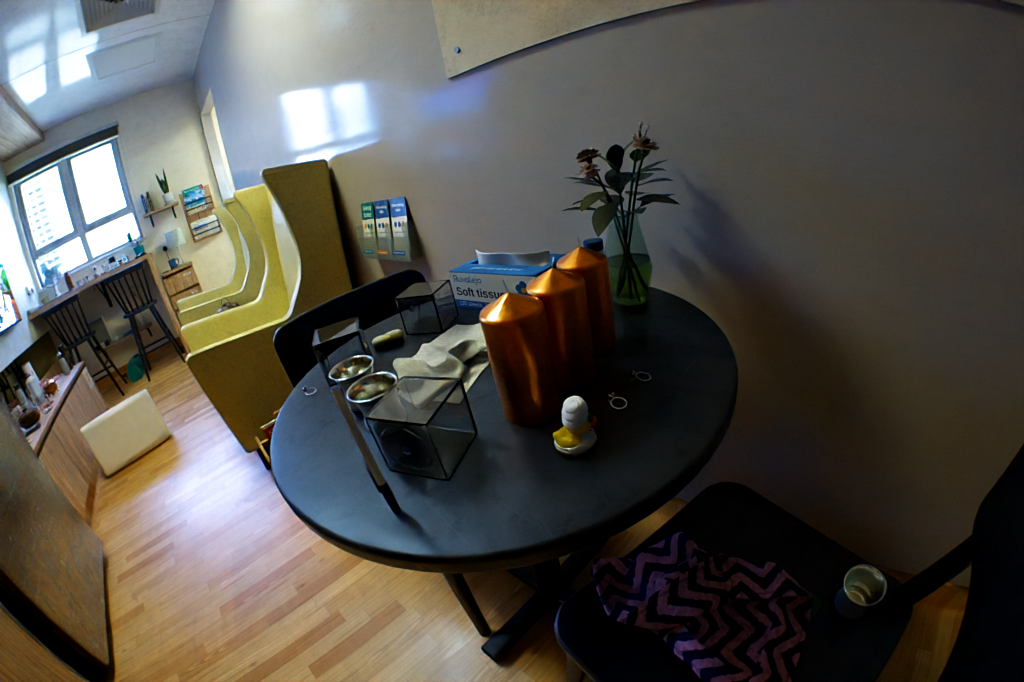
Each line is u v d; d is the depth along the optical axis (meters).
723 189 0.622
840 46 0.387
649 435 0.403
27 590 0.437
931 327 0.453
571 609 0.501
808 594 0.404
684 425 0.405
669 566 0.508
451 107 0.949
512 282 0.721
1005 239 0.317
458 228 1.144
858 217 0.485
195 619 0.873
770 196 0.572
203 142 3.357
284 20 1.321
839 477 0.661
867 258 0.498
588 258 0.522
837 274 0.544
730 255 0.665
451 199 1.108
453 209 1.121
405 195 1.251
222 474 1.575
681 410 0.427
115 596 0.890
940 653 0.422
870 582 0.365
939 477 0.496
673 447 0.380
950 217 0.377
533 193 0.907
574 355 0.483
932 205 0.392
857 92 0.404
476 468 0.407
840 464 0.652
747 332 0.702
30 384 1.366
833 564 0.442
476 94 0.878
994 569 0.182
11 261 1.789
